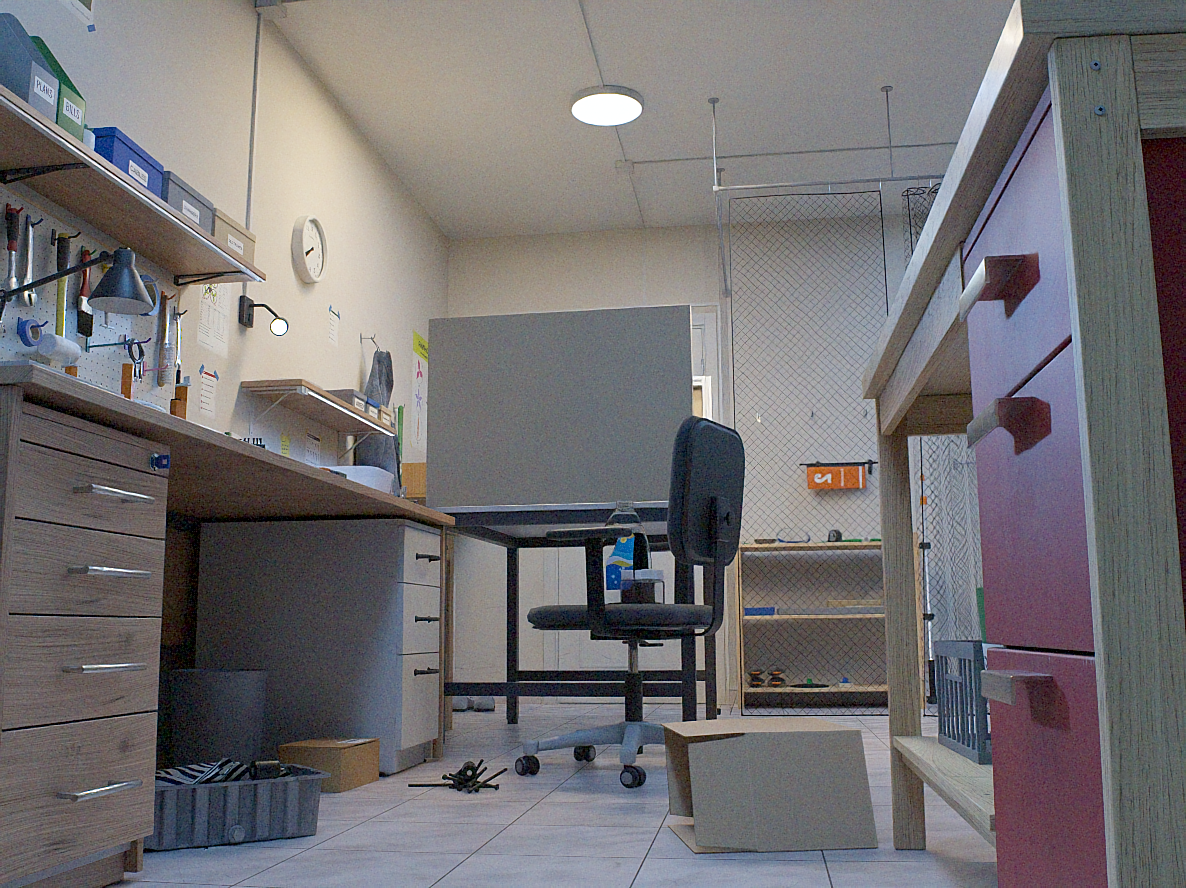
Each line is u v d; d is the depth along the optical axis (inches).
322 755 108.50
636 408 146.44
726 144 204.37
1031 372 37.43
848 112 191.50
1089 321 30.50
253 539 125.08
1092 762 31.39
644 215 239.74
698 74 178.11
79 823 62.01
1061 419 33.84
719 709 201.96
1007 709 42.38
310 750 108.84
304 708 121.28
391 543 122.64
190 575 127.70
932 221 49.29
